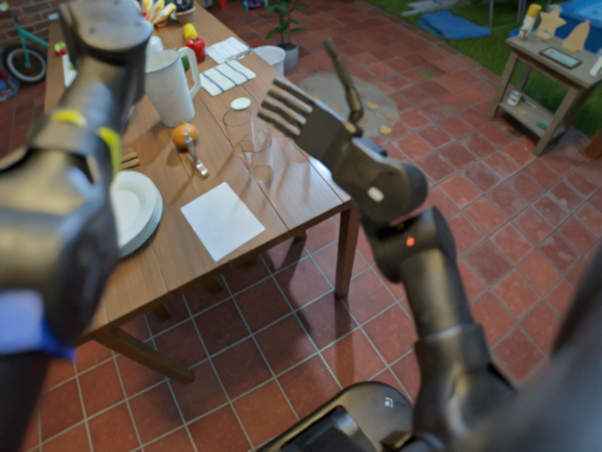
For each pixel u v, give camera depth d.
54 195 0.224
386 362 1.246
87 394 1.182
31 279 0.156
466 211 1.644
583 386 0.077
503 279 1.415
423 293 0.384
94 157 0.257
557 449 0.063
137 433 1.103
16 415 0.145
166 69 0.788
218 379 1.231
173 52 0.844
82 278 0.184
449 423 0.297
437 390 0.333
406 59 2.546
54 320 0.160
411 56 2.578
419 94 2.244
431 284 0.381
